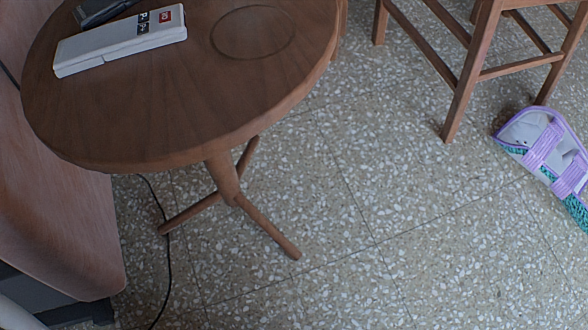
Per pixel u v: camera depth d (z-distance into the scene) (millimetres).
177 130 351
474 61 760
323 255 853
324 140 1011
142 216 904
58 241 484
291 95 372
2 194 367
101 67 400
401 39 1209
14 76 454
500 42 1212
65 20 457
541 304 765
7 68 434
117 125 356
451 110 911
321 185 943
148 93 376
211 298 803
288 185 945
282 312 787
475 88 1101
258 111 361
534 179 937
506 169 955
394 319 773
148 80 386
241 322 776
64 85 389
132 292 805
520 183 932
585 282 779
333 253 855
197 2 454
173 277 826
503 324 750
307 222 894
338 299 800
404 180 946
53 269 511
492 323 753
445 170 958
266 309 791
